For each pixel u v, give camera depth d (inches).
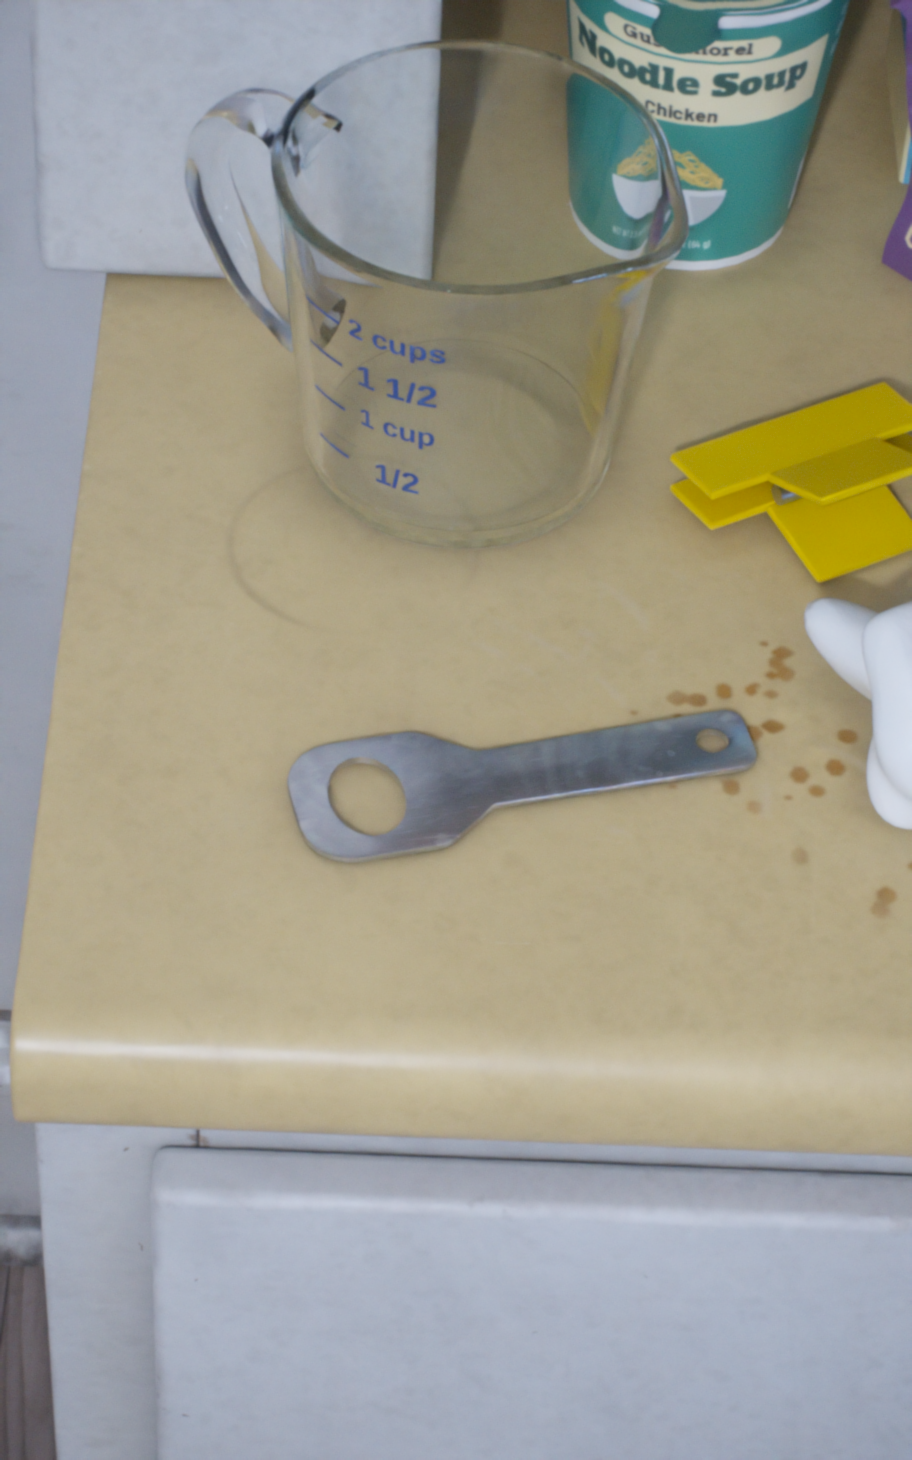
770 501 42.37
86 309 62.20
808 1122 37.46
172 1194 39.86
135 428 43.17
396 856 38.70
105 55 42.64
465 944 37.98
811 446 42.46
